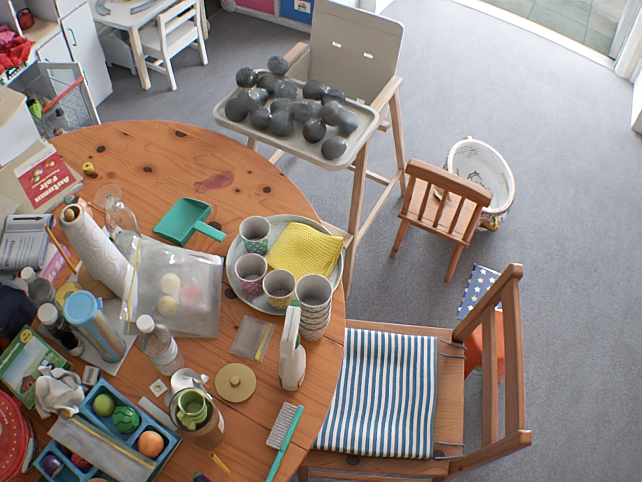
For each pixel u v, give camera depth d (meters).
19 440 0.880
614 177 2.455
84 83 2.162
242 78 1.535
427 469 1.267
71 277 1.194
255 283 1.133
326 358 1.114
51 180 1.350
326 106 1.404
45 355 1.028
